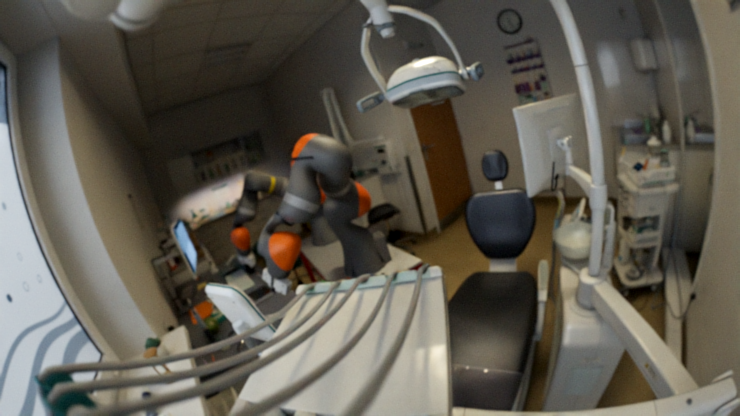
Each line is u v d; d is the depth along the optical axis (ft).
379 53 8.664
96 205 2.615
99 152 3.463
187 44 6.830
